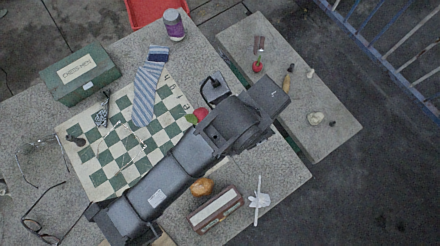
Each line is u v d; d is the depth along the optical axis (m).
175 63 0.904
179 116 0.840
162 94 0.865
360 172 1.495
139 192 0.324
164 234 0.718
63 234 0.726
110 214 0.323
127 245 0.317
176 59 0.909
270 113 0.371
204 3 1.894
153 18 1.826
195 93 0.867
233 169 0.786
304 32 1.808
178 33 0.884
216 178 0.777
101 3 1.887
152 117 0.836
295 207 1.433
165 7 1.857
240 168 0.787
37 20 1.835
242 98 0.368
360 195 1.454
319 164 1.510
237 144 0.312
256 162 0.793
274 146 0.809
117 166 0.787
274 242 1.375
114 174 0.780
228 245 1.370
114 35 1.797
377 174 1.491
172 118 0.838
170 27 0.847
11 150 0.803
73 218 0.740
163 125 0.830
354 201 1.443
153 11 1.846
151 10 1.849
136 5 1.863
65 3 1.885
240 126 0.304
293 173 0.782
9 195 1.030
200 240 0.722
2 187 1.049
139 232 0.325
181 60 0.907
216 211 0.695
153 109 0.844
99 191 0.763
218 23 1.831
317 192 1.459
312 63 1.728
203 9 1.870
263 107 0.374
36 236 0.725
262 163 0.792
